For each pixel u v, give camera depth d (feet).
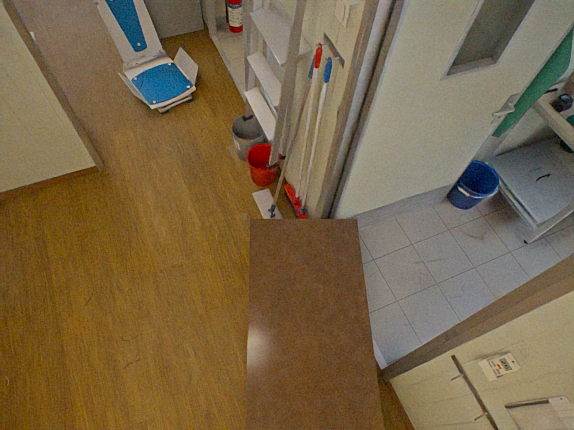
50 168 8.716
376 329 7.901
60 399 7.005
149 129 10.070
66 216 8.757
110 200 9.011
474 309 8.209
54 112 7.623
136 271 8.226
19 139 7.801
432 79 5.251
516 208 8.939
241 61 11.467
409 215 9.233
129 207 8.949
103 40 11.596
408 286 8.379
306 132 6.638
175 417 6.964
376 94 5.071
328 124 6.104
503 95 6.281
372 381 6.047
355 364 6.155
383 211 8.488
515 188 9.086
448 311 8.159
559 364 3.352
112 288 8.025
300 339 6.296
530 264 8.780
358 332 6.398
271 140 7.135
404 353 7.703
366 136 5.817
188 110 10.449
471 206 9.229
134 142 9.845
